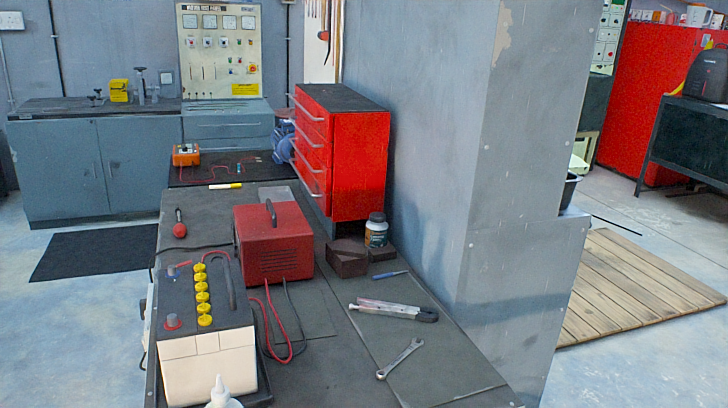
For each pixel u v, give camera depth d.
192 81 3.360
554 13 1.044
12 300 2.288
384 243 1.559
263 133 3.233
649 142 3.977
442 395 0.980
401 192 1.566
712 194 4.346
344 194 1.542
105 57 3.411
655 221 3.671
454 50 1.180
